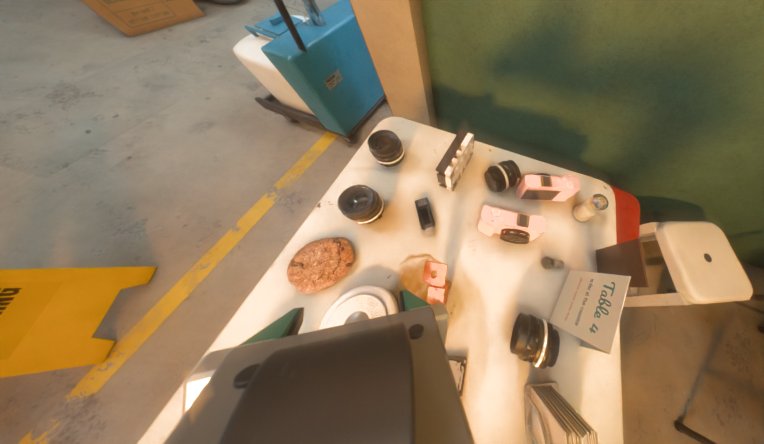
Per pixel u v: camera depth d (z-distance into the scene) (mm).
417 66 752
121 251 842
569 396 322
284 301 316
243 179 1045
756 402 982
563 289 388
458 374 306
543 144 980
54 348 633
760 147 687
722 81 567
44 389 661
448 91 884
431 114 986
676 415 907
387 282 349
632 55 579
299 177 1097
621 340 1005
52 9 1310
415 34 659
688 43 523
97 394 674
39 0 1324
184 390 70
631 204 837
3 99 1025
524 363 331
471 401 301
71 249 820
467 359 321
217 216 954
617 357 357
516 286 381
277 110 1103
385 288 343
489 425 292
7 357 574
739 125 649
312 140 1205
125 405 673
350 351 55
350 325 83
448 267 376
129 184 952
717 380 997
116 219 887
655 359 992
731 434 910
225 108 1204
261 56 885
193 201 965
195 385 70
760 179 788
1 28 1193
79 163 957
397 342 59
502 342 339
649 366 975
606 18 530
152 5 1319
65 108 1055
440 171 384
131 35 1313
